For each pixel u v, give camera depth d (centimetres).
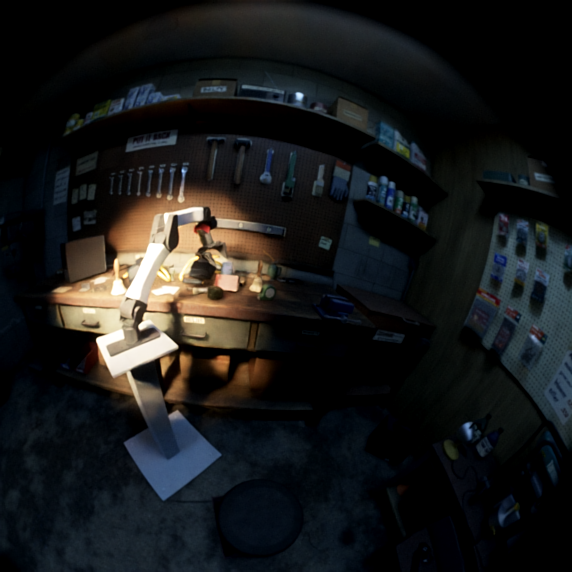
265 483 61.9
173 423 118.8
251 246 127.4
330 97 59.7
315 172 98.2
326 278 142.7
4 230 44.4
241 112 68.1
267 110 63.9
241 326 85.0
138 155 81.6
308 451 116.2
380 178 87.0
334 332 88.5
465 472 37.2
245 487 59.4
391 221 114.8
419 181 84.4
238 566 49.2
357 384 153.1
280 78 51.8
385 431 101.8
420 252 123.0
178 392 123.0
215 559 51.2
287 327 86.1
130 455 91.1
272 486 60.7
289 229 121.4
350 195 107.0
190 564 45.9
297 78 50.6
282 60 37.1
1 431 46.9
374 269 137.9
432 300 114.2
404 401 135.9
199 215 66.3
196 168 94.7
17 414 68.6
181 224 59.3
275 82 54.7
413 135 64.4
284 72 47.2
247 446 115.6
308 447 119.0
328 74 43.4
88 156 69.3
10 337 94.0
